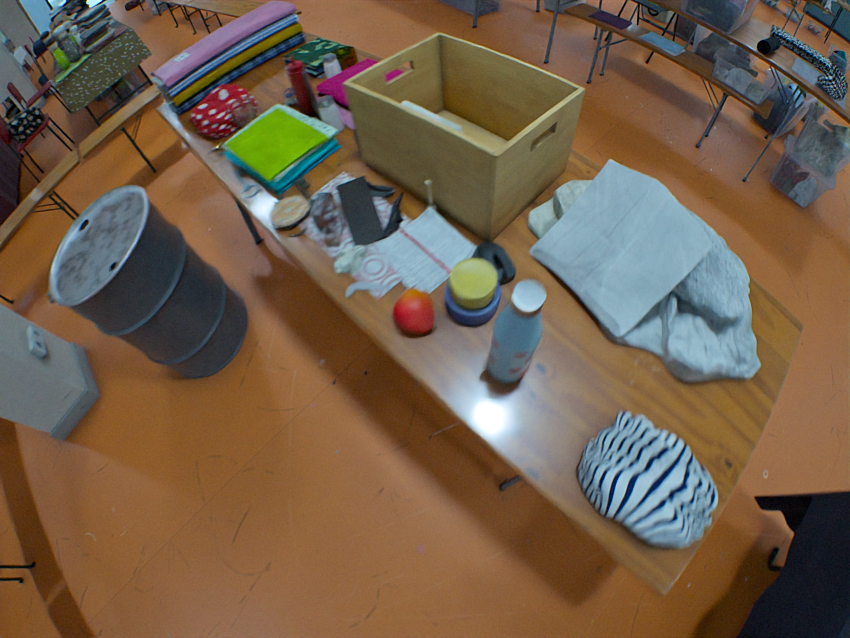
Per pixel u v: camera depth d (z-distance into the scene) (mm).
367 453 1369
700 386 649
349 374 1499
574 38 2554
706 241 560
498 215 740
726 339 627
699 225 562
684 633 995
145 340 1147
